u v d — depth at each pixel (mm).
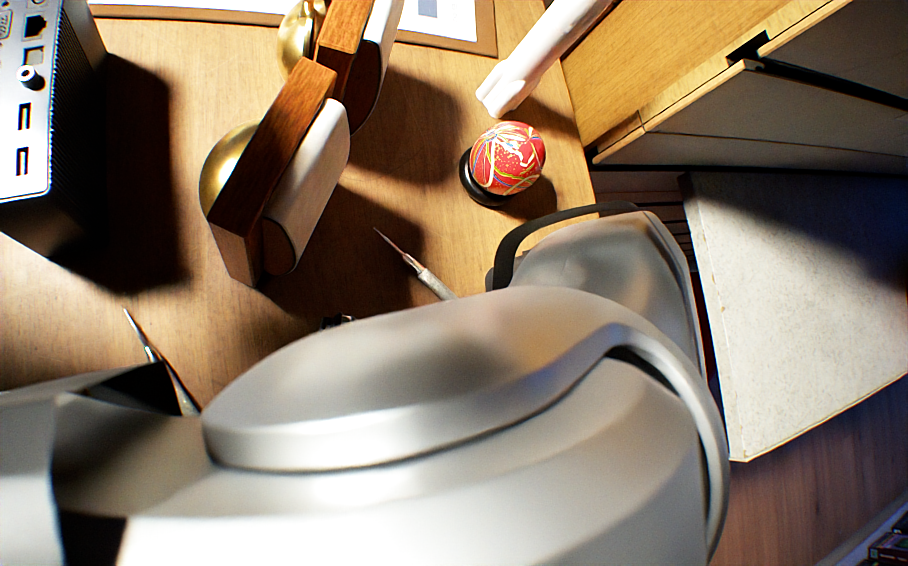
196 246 276
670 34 319
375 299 307
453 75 354
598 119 408
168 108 283
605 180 454
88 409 50
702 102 302
